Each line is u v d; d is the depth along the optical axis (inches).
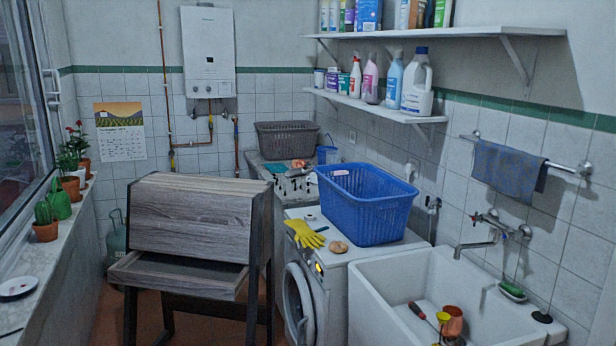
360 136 98.80
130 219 74.10
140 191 73.25
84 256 94.71
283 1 113.44
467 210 65.07
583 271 47.30
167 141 113.40
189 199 71.53
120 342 91.60
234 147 121.00
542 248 52.33
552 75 48.94
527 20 51.58
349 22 92.88
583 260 47.18
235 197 69.85
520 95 53.57
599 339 45.77
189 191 71.79
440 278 66.81
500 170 53.89
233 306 86.17
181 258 76.84
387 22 82.89
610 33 42.26
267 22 113.58
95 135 106.29
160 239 73.26
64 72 91.34
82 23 97.87
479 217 58.51
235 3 109.04
